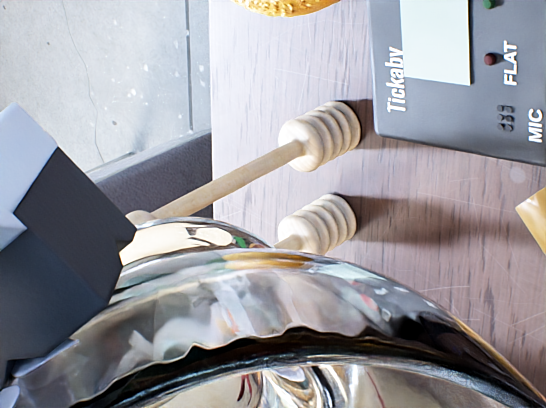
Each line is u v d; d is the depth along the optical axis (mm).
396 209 388
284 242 387
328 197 406
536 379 373
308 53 389
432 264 386
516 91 304
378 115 342
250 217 446
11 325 74
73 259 73
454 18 308
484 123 315
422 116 330
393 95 335
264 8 360
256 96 416
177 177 1040
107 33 1759
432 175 371
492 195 357
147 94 1747
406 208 385
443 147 330
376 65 335
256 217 443
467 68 311
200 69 1636
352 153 393
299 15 365
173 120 1727
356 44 372
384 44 330
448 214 373
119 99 1804
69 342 76
